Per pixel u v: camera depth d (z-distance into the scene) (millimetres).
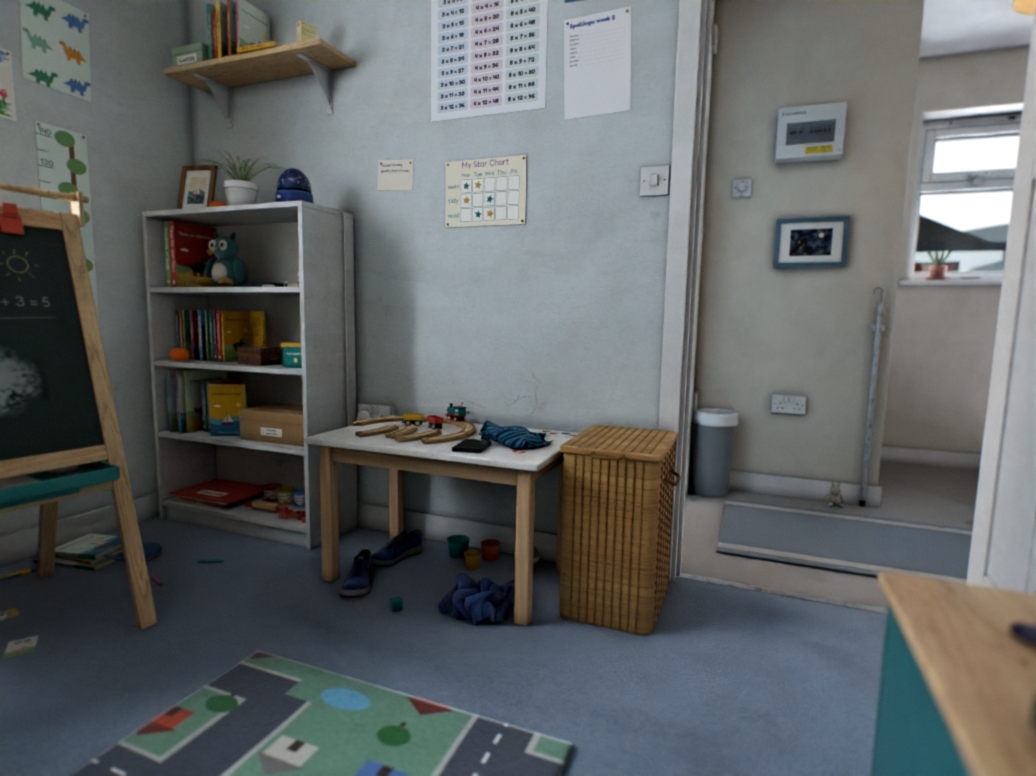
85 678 1321
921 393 3500
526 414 2009
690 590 1814
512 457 1556
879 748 870
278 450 2071
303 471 2376
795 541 2225
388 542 2009
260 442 2143
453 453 1589
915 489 2995
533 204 1920
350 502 2257
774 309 2777
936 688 601
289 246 2282
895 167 2539
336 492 1810
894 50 2496
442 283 2076
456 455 1572
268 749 1108
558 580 1866
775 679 1368
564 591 1615
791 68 2645
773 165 2714
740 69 2722
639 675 1373
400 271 2134
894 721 802
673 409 1808
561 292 1916
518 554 1565
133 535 1538
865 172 2582
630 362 1856
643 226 1797
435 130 2023
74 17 1996
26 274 1441
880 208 2575
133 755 1080
